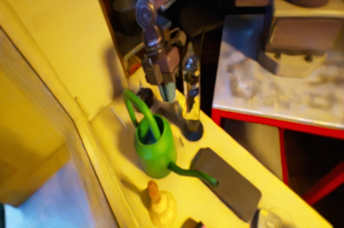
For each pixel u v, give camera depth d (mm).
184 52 2234
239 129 1209
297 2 499
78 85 611
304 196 816
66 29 511
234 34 788
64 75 563
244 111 562
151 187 344
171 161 483
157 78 392
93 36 574
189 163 524
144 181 521
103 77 667
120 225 350
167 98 449
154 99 696
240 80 630
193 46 2267
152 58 384
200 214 444
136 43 894
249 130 1190
